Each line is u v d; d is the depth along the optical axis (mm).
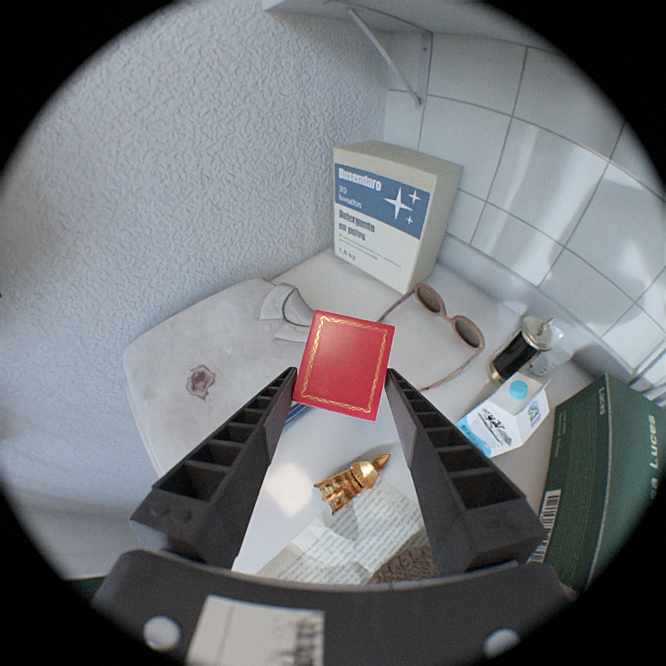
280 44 187
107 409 334
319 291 428
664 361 186
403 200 303
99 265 224
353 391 135
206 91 186
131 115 153
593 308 279
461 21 133
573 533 132
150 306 310
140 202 222
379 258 406
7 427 179
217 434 80
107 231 211
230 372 274
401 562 179
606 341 278
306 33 190
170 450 206
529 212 297
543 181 252
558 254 293
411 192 287
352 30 212
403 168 270
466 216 392
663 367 189
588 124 151
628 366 246
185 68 152
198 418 236
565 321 318
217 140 238
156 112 168
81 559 276
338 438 284
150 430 221
